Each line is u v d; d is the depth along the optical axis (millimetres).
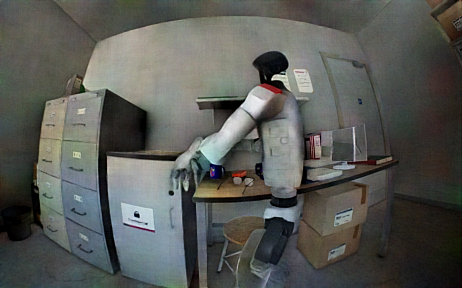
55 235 583
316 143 1051
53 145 748
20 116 726
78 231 590
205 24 1595
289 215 310
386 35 858
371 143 1070
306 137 1157
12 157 610
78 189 657
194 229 866
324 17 1309
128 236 585
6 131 576
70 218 614
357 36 1363
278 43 1449
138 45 1627
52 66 1072
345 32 1429
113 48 1683
